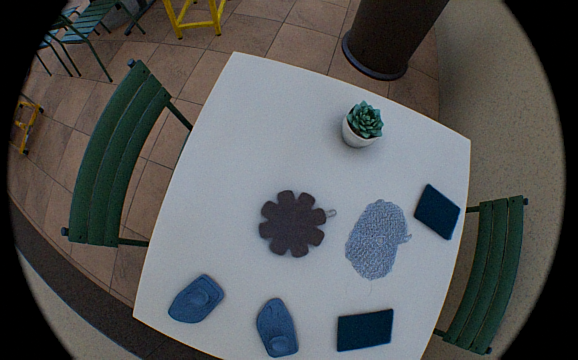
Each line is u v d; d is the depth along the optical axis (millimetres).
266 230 489
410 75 1506
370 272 490
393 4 912
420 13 885
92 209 477
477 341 418
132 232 1185
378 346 450
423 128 574
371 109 464
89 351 518
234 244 491
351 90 585
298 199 510
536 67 512
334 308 470
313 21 1567
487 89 909
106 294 1049
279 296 472
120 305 1030
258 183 522
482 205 637
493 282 489
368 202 524
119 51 1459
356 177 535
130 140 586
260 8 1580
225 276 475
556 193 406
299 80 583
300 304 470
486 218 608
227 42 1485
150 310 444
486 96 917
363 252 499
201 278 463
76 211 421
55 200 1177
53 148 1258
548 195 445
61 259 1041
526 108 605
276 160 535
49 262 889
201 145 534
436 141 569
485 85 928
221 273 476
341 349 435
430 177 545
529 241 491
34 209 1140
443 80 1449
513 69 681
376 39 1188
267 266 485
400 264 496
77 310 706
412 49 1194
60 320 552
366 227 507
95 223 487
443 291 483
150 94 591
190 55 1452
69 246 1121
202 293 433
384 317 465
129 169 607
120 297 1090
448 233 515
